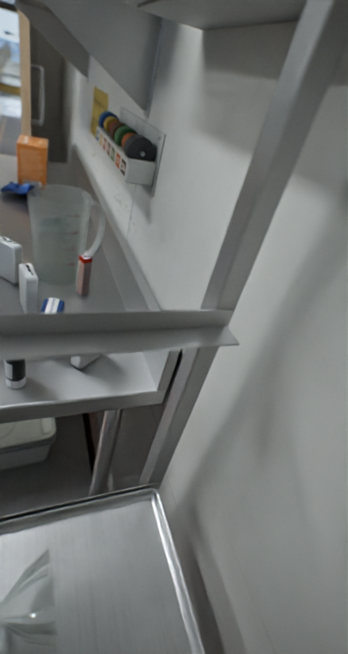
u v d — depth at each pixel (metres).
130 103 0.818
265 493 0.363
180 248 0.560
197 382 0.374
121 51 0.627
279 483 0.343
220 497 0.450
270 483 0.356
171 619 0.388
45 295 0.749
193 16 0.403
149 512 0.475
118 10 0.591
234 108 0.408
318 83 0.213
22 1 1.157
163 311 0.291
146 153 0.636
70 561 0.412
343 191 0.268
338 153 0.272
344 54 0.267
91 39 0.604
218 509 0.455
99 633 0.368
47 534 0.429
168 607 0.396
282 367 0.337
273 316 0.349
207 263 0.476
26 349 0.248
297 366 0.318
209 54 0.462
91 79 1.304
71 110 1.901
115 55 0.628
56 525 0.439
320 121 0.289
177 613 0.394
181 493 0.566
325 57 0.205
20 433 1.111
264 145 0.241
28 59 1.545
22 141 1.219
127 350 0.270
